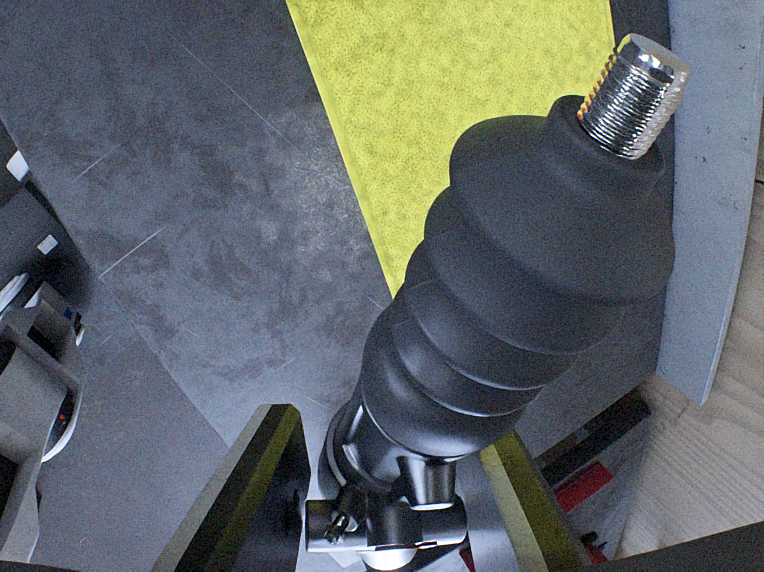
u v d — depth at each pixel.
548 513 0.050
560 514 0.050
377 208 0.341
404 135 0.323
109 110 0.243
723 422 0.589
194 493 1.572
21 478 0.461
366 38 0.281
